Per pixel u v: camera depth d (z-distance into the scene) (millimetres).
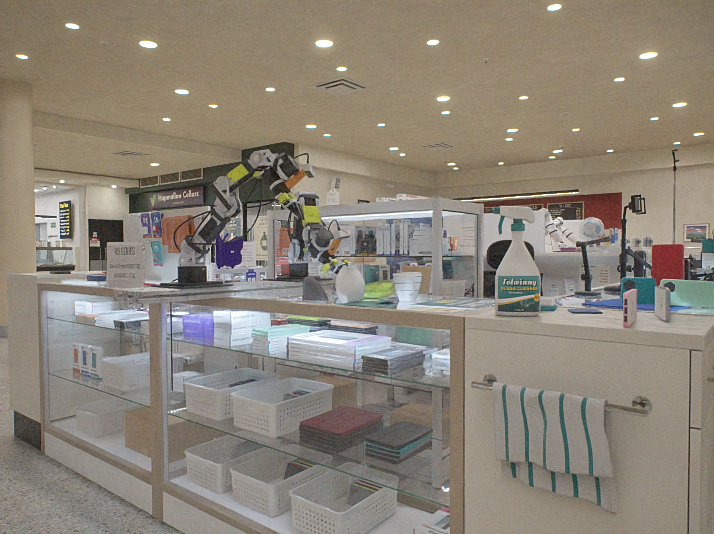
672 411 1018
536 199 13666
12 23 5218
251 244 4591
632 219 12293
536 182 13670
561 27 5375
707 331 1030
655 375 1035
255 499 1920
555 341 1154
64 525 2142
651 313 1326
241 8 4922
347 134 10199
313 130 9851
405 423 1837
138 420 2495
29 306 2979
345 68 6534
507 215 1277
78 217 14057
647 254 3491
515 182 14019
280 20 5181
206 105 8148
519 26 5346
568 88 7389
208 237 1821
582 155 12560
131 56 6107
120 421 2791
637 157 12070
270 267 3109
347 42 5732
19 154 7003
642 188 12147
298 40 5671
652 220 12037
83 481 2556
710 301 1448
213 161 11696
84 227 14152
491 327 1245
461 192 15013
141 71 6612
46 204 15312
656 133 10247
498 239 5455
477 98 7849
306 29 5393
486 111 8578
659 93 7645
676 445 1015
